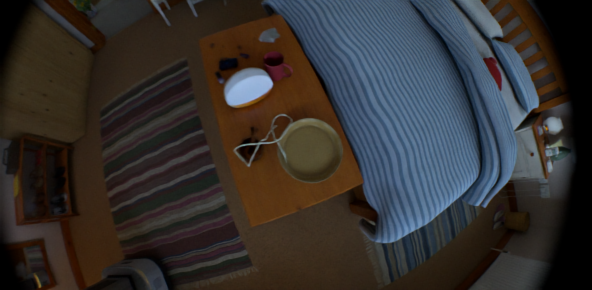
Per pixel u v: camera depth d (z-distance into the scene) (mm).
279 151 603
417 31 626
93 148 1125
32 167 738
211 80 682
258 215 585
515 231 863
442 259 956
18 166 523
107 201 1043
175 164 1098
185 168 1093
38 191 719
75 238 963
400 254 980
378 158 593
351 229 1025
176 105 1178
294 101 661
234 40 722
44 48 637
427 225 1011
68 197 942
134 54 1301
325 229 1028
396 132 531
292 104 659
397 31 618
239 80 518
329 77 707
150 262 861
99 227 999
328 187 602
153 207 1041
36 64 583
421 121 536
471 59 467
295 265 986
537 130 537
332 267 980
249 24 742
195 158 1105
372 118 575
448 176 498
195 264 975
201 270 968
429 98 554
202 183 1076
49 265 623
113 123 1161
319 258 993
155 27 1363
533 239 607
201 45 721
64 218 918
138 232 1004
